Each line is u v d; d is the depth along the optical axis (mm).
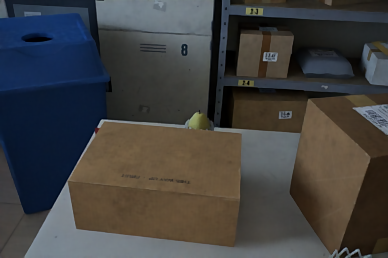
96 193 713
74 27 1859
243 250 737
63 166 1857
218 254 727
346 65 2130
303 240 762
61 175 1880
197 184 706
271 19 2412
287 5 1963
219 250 736
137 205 716
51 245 735
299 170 816
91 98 1718
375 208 662
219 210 697
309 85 2129
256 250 738
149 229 745
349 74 2131
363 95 772
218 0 2380
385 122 678
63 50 1576
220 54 2078
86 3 1997
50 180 1872
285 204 849
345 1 1998
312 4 1995
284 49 2070
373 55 2105
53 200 1942
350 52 2478
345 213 670
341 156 665
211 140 831
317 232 769
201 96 2221
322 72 2135
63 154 1821
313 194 769
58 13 2037
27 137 1707
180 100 2246
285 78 2160
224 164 760
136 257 716
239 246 745
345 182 661
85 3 1997
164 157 774
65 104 1690
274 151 1020
